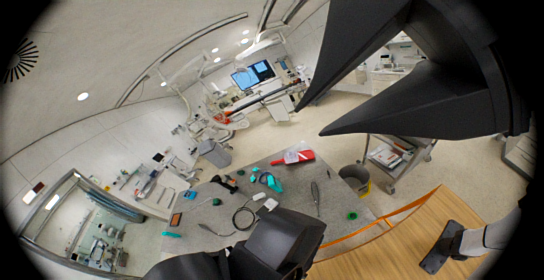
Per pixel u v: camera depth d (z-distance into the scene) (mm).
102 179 896
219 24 1142
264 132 3129
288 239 57
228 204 586
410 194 591
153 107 2806
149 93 2333
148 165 1942
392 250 118
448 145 515
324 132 66
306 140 2064
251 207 514
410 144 423
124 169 1375
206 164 3119
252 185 641
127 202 1109
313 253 104
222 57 3051
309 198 433
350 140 1559
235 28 1536
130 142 1733
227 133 4089
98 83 638
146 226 1752
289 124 2876
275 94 3231
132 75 1155
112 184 1021
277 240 60
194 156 3658
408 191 624
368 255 147
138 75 1291
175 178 2109
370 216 255
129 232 1705
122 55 619
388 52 1039
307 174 541
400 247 110
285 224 69
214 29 1224
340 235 256
